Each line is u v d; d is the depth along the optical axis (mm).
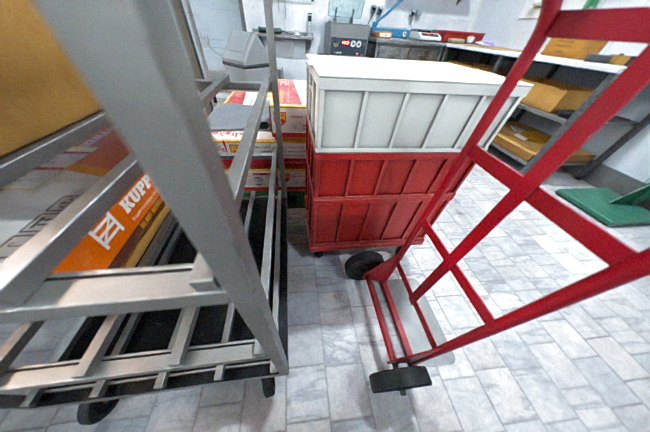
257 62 1899
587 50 1544
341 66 565
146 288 168
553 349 843
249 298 183
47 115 306
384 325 769
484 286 1038
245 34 1799
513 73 372
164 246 857
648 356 845
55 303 155
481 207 1516
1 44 259
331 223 854
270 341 301
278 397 688
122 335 583
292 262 1076
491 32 2729
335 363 766
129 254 453
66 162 467
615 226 1444
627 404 727
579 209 1568
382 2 2753
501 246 1244
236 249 128
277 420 648
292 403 679
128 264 449
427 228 644
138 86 62
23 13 281
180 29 1417
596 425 682
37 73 295
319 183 692
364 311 912
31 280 159
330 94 497
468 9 2891
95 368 347
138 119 69
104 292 163
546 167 331
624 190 1667
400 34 2727
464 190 1669
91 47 55
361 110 525
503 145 1960
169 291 167
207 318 663
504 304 974
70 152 500
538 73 2224
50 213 353
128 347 594
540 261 1176
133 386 533
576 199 1580
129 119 68
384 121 562
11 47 269
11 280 148
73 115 342
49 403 502
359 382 729
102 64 58
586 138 285
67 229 186
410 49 2629
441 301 967
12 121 267
